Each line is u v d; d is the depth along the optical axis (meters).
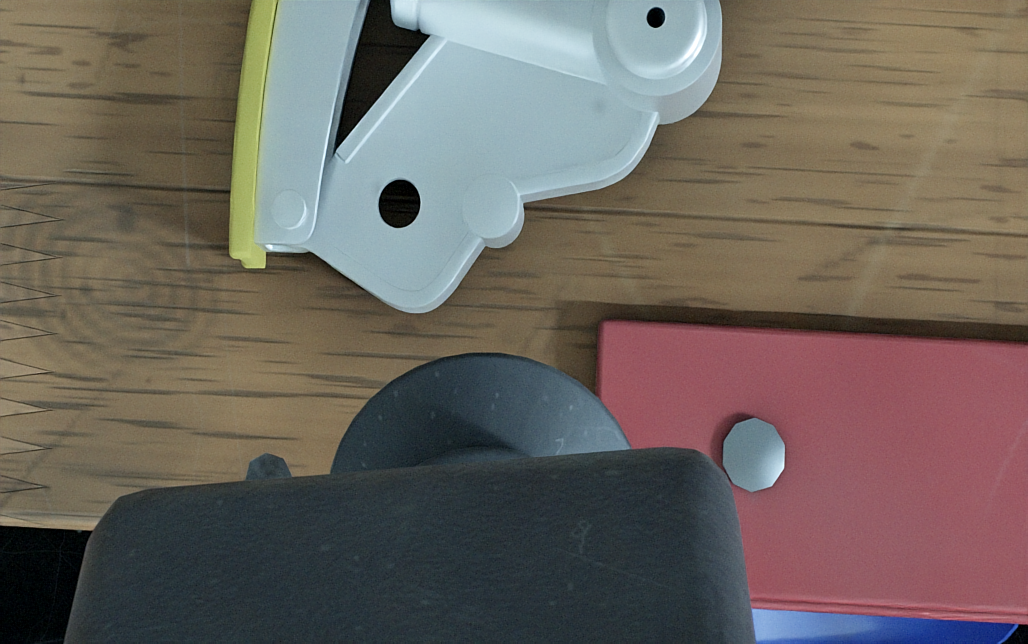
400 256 0.282
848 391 0.284
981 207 0.289
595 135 0.282
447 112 0.284
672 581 0.102
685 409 0.284
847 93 0.290
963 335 0.288
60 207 0.290
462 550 0.105
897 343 0.285
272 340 0.288
